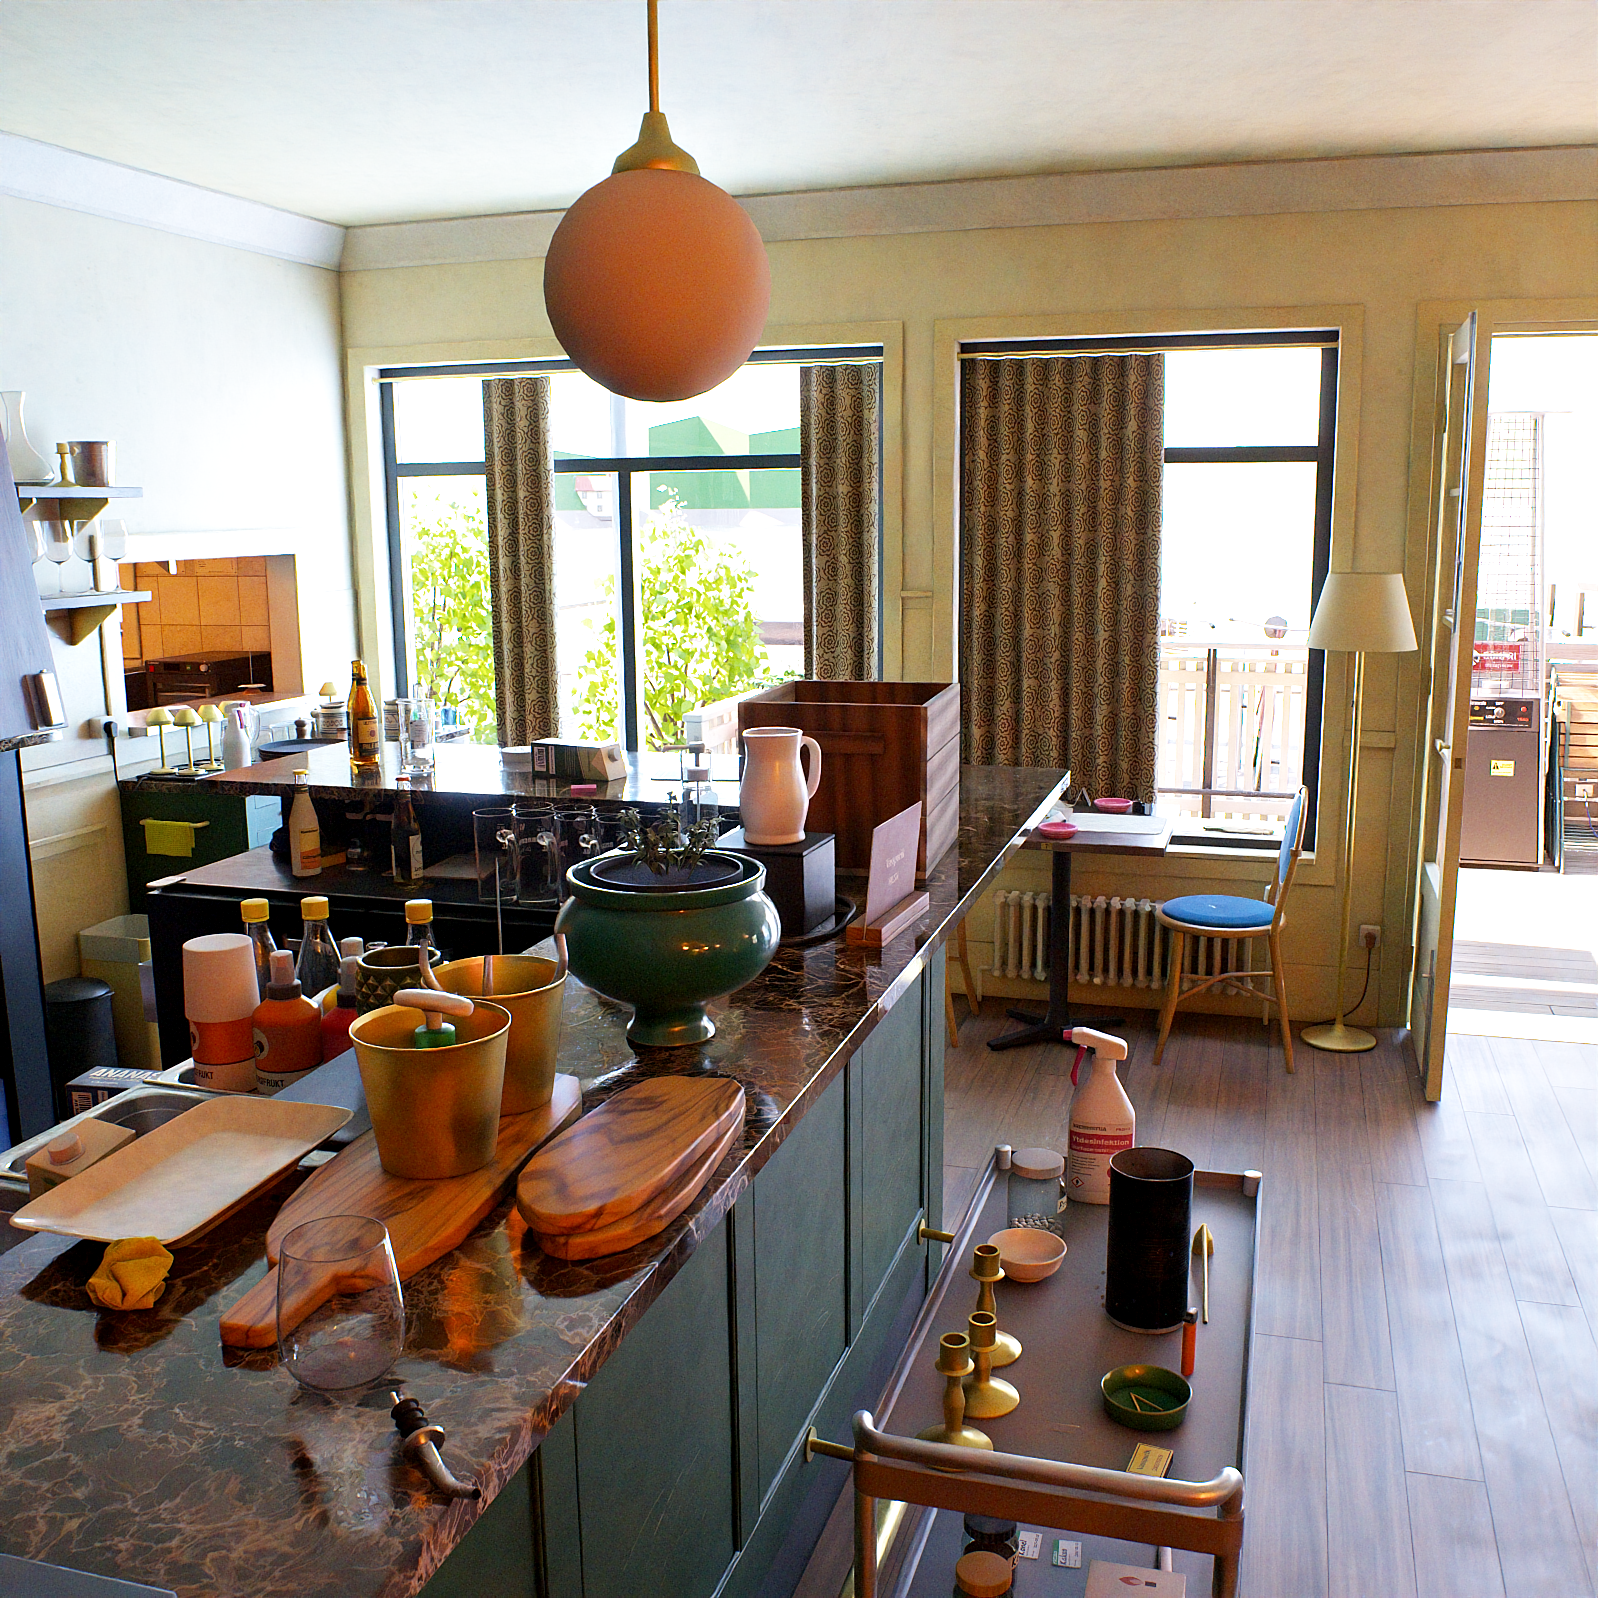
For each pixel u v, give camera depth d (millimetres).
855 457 5497
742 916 1608
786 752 2100
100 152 4447
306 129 4254
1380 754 5079
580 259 1622
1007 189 5032
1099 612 5321
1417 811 5088
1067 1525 1530
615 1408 1775
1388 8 3272
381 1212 1230
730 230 1636
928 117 4233
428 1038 1281
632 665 5937
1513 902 6851
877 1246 2975
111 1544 850
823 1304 2620
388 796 3250
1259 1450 2872
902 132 4403
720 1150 1358
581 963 1598
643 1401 1857
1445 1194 3941
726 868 1696
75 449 4471
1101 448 5223
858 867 2428
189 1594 810
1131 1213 1850
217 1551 846
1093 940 5487
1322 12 3306
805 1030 1712
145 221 4859
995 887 5559
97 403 4725
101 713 4807
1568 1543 2578
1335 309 4869
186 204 4951
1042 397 5270
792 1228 2423
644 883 1626
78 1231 1179
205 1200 1266
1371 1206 3882
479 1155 1306
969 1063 4941
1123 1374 1746
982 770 3400
